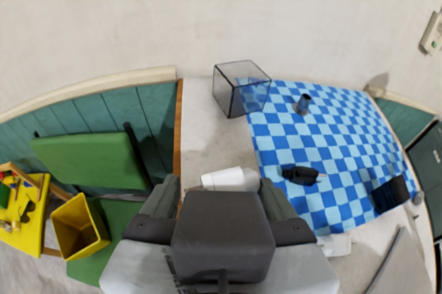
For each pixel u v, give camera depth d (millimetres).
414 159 950
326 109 394
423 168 847
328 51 385
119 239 574
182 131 321
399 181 219
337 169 304
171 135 612
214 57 394
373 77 453
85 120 472
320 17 301
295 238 78
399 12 217
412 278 157
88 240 544
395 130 769
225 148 310
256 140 323
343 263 213
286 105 382
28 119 377
